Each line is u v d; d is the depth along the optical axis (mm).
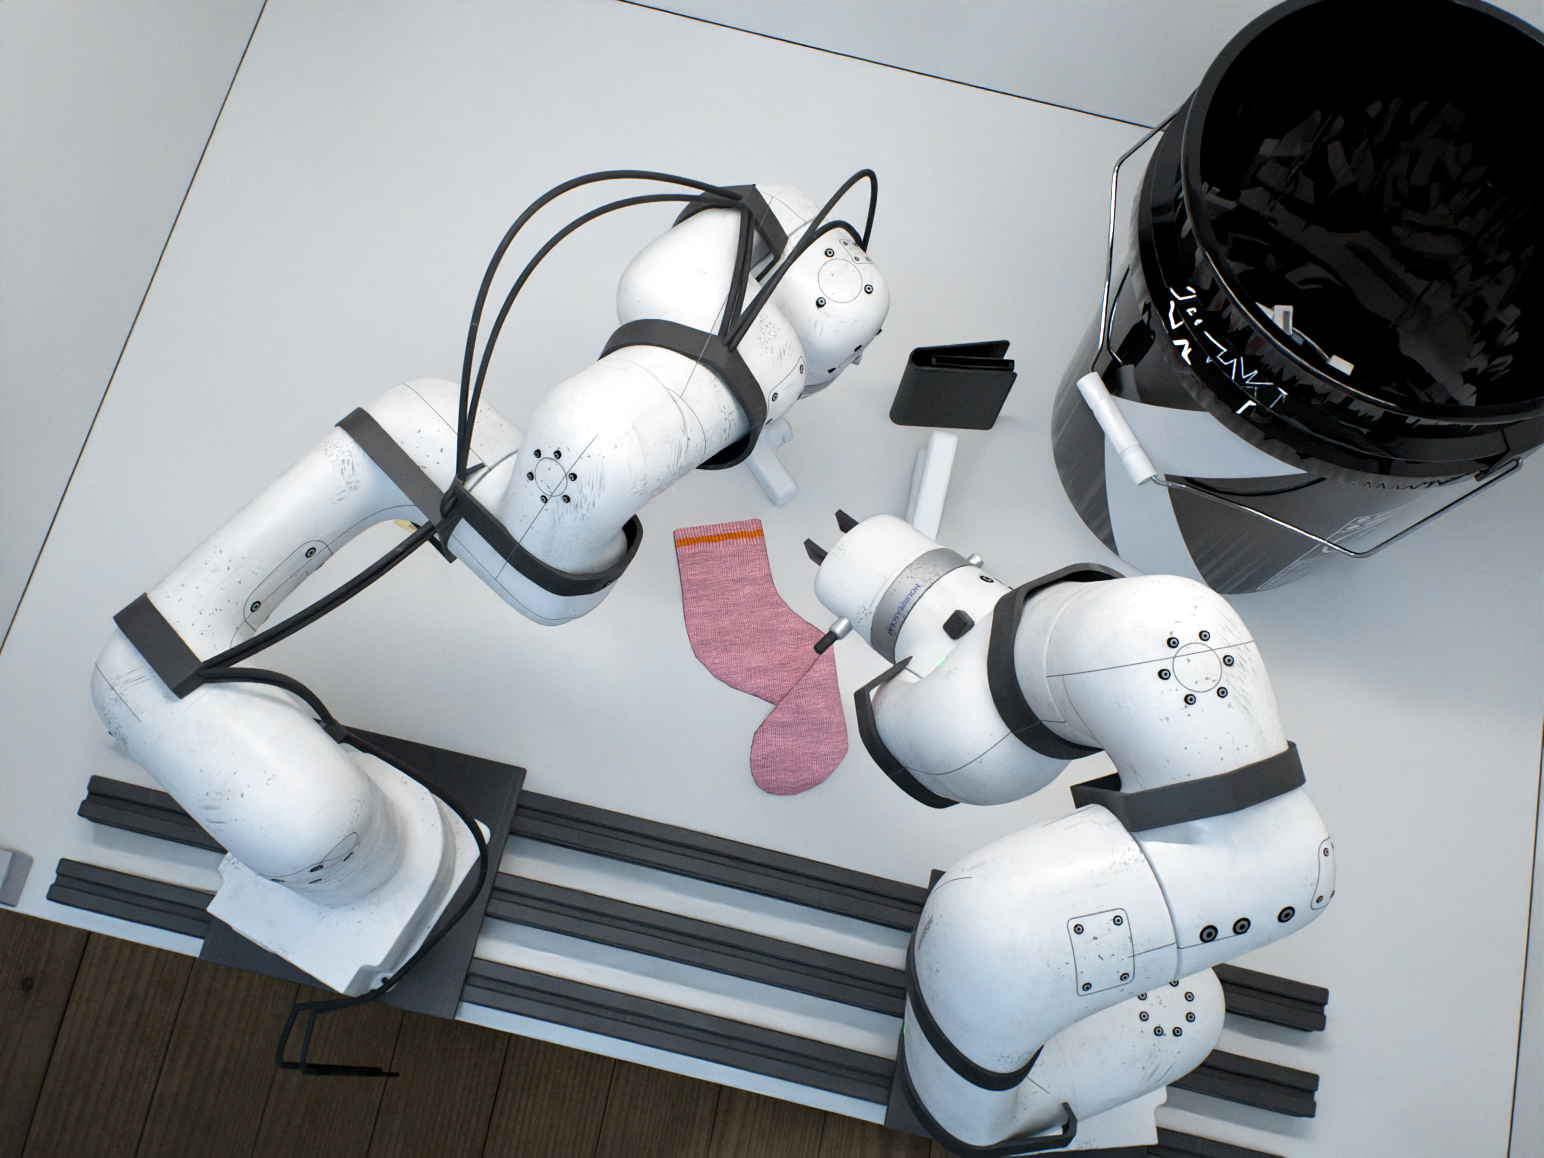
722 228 886
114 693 804
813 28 1309
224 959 1030
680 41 1324
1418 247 1117
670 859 1076
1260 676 629
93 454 1172
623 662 1150
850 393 1232
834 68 1327
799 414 1224
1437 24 954
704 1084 1886
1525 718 1185
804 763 1120
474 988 1041
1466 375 1104
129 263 1176
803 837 1118
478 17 1317
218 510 1165
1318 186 1122
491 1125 1856
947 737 746
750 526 1183
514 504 814
